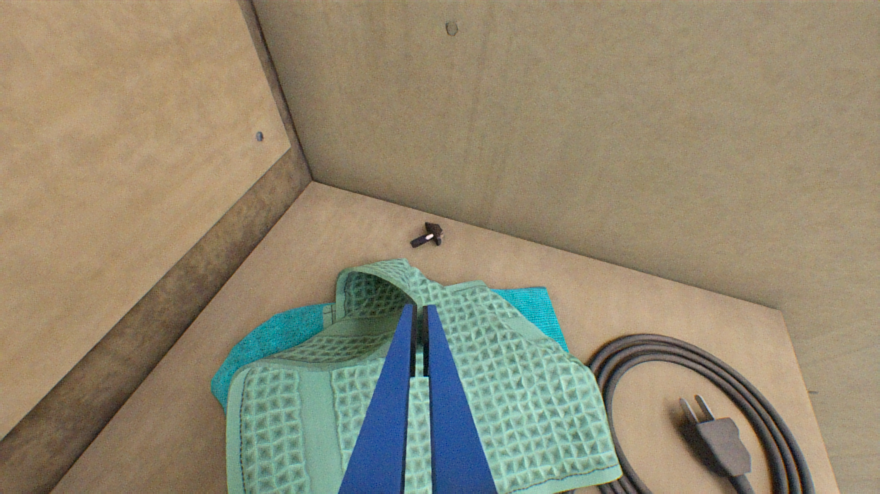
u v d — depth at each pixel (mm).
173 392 230
